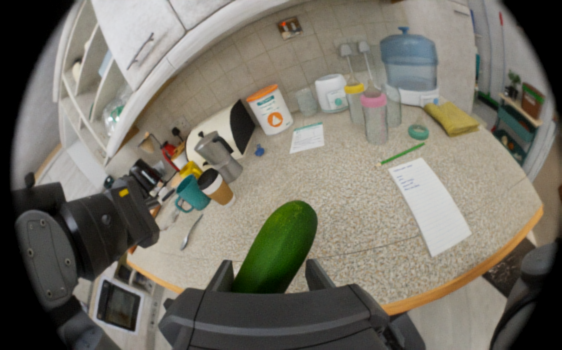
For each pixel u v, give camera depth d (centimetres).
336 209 28.4
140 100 33.8
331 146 41.5
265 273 10.6
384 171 29.2
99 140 44.5
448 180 20.6
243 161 55.3
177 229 44.5
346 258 21.7
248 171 49.3
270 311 5.2
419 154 27.6
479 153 18.5
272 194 37.9
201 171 54.5
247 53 49.7
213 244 34.1
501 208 10.1
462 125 23.1
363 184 29.5
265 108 51.9
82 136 41.2
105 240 7.8
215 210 42.7
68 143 49.2
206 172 37.0
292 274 11.6
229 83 59.1
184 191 39.3
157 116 67.8
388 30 36.2
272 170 44.5
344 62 50.6
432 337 33.0
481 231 11.7
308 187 34.9
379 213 24.2
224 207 42.0
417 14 25.6
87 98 30.9
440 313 41.2
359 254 21.2
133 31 15.9
